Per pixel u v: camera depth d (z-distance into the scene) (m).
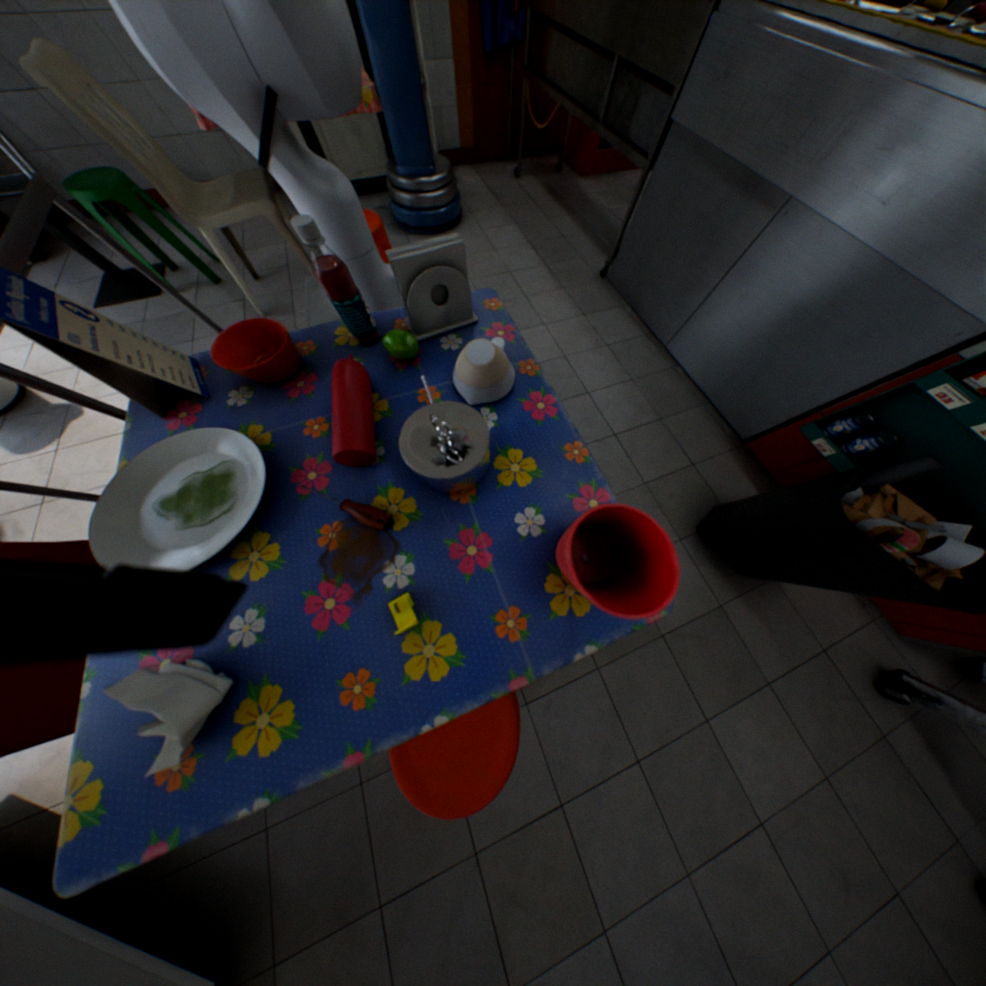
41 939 0.513
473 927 0.647
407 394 0.365
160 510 0.289
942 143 0.562
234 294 1.515
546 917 0.657
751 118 0.816
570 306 1.549
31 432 1.140
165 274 1.570
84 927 0.534
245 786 0.211
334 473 0.318
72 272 1.557
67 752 0.748
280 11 0.227
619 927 0.653
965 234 0.574
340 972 0.614
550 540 0.295
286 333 0.333
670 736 0.805
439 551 0.287
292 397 0.358
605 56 1.182
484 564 0.283
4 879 0.651
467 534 0.295
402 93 1.271
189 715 0.201
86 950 0.514
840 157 0.690
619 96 1.192
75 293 1.487
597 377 1.345
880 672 0.883
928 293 0.650
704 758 0.786
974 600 0.529
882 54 0.593
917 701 0.776
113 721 0.223
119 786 0.208
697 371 1.307
